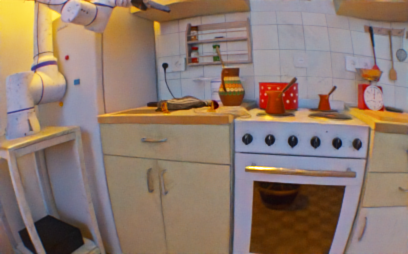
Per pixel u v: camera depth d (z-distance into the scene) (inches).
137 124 39.47
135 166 41.54
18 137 32.86
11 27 38.00
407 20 34.87
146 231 44.28
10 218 41.67
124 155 41.93
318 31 45.40
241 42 52.61
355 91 45.31
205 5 46.11
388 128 24.82
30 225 29.12
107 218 48.22
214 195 37.20
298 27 46.95
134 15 49.47
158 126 38.09
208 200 37.78
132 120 38.98
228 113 33.71
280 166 33.69
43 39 37.99
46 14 37.36
